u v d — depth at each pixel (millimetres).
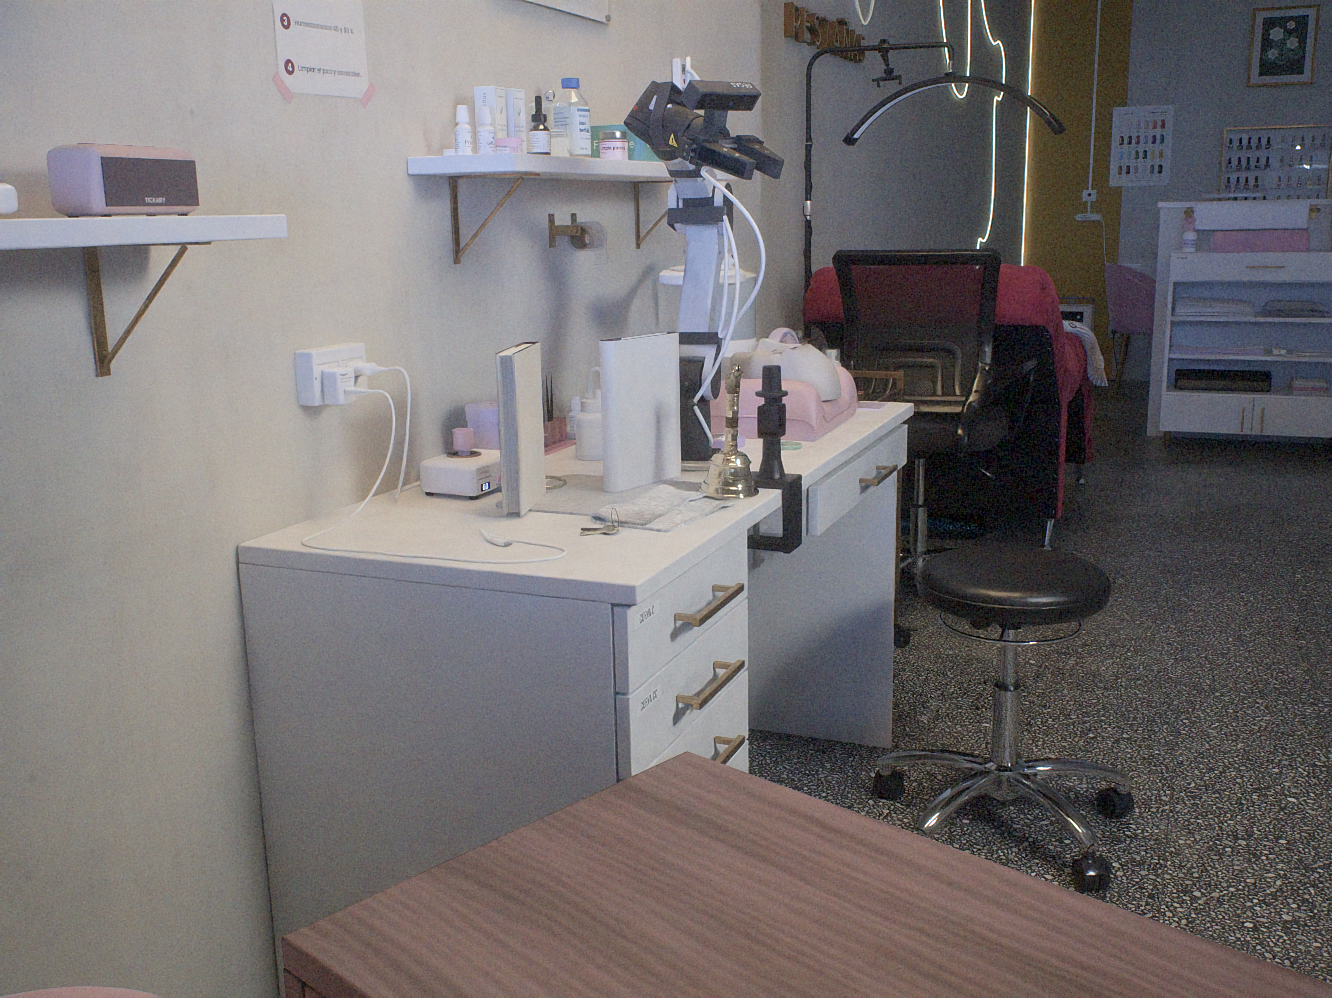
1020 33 7988
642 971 947
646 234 2644
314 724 1625
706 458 2029
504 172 1889
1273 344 6201
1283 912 2139
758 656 2897
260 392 1638
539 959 965
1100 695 3097
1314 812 2485
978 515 4574
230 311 1578
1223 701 3044
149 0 1427
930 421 3546
